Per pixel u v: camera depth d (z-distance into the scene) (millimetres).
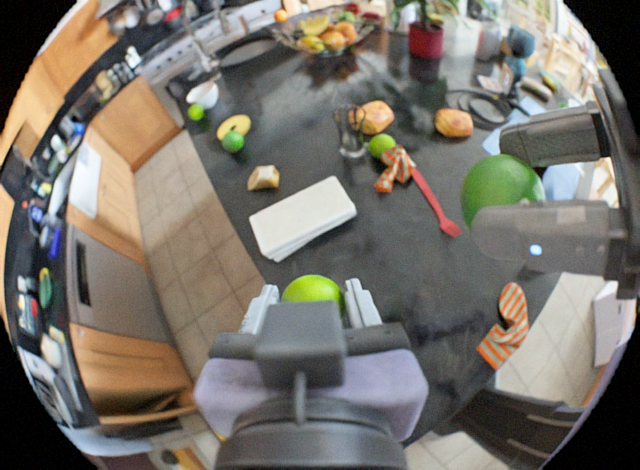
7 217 349
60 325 486
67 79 1059
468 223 123
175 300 1444
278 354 74
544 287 338
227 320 1339
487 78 607
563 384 683
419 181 482
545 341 903
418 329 371
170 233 1687
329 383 77
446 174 485
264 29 1067
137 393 723
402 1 488
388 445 51
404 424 75
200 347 1284
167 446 786
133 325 978
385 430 64
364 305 154
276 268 461
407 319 382
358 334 112
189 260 1556
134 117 1702
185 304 1421
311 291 184
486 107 558
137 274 1308
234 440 51
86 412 319
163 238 1681
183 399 999
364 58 733
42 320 517
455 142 518
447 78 633
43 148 1052
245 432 57
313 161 554
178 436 829
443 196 465
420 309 385
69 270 684
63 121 1184
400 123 566
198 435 887
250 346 106
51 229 763
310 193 467
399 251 435
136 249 1457
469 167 483
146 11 1197
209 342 1292
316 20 710
